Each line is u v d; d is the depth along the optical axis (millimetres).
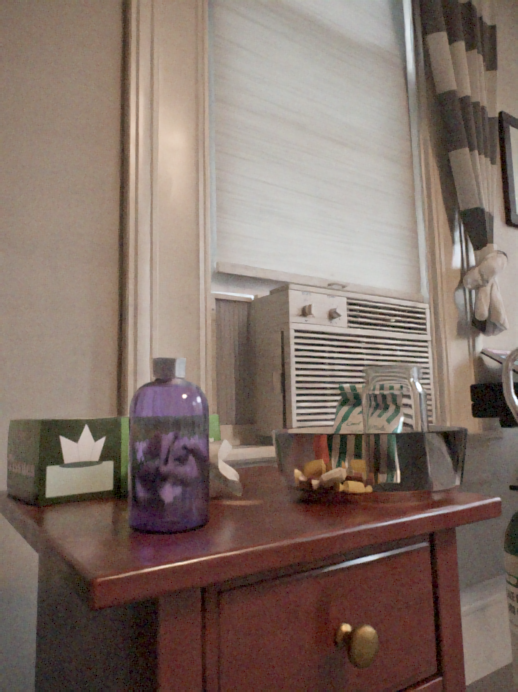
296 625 374
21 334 897
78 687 451
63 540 366
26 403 889
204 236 1113
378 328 1255
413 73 1656
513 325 1783
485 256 1541
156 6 1101
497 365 1701
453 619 472
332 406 1188
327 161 1403
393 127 1582
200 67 1150
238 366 1204
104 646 399
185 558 317
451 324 1561
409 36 1678
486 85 1736
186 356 1052
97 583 284
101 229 999
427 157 1609
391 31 1636
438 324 1543
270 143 1297
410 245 1559
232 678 341
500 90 1917
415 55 1656
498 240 1791
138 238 1008
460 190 1559
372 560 422
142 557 319
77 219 975
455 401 1529
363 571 415
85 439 539
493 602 1507
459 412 1533
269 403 1159
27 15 966
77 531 393
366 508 458
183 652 326
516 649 776
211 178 1217
